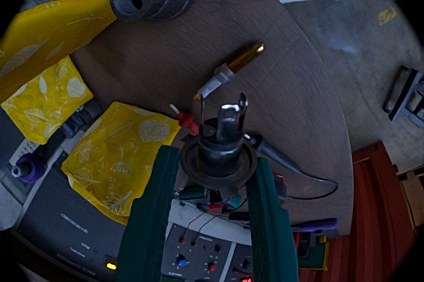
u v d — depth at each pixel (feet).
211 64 0.356
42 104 0.334
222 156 0.203
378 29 0.902
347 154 0.400
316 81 0.284
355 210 2.323
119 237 1.095
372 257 1.105
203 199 0.909
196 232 1.704
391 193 1.536
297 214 1.066
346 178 0.499
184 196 1.125
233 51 0.310
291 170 0.519
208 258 1.613
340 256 1.863
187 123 0.484
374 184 2.198
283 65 0.293
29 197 0.558
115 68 0.448
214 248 1.747
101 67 0.458
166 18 0.250
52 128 0.399
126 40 0.344
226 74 0.321
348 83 2.115
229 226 2.092
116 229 1.117
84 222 0.914
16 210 0.496
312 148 0.453
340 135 0.361
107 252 0.920
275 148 0.521
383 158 2.195
